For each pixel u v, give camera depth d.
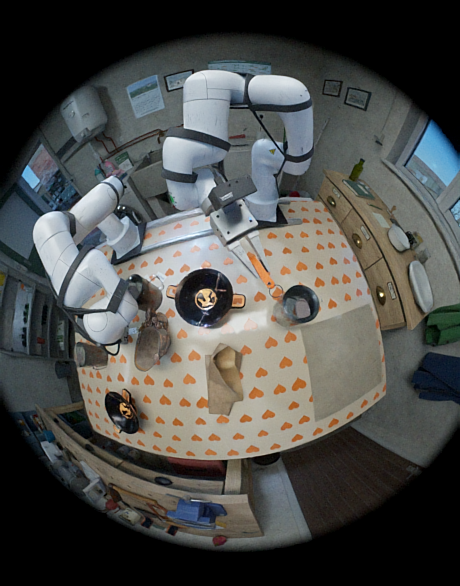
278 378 0.352
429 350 0.297
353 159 0.605
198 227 0.525
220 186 0.170
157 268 0.474
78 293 0.147
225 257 0.476
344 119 0.384
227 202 0.183
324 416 0.295
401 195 0.376
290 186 1.721
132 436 0.266
